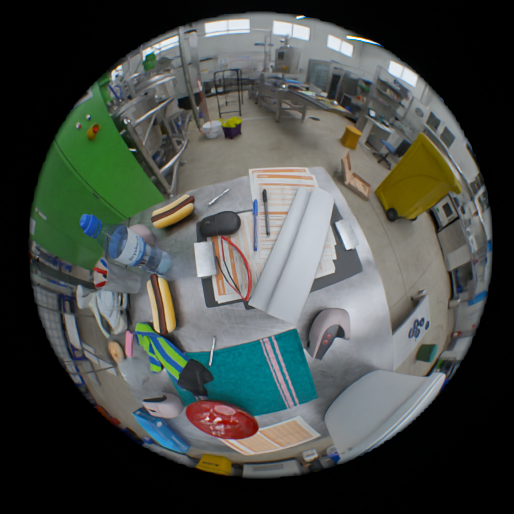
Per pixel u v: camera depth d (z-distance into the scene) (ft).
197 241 1.162
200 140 6.667
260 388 0.753
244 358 0.855
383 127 4.873
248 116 7.917
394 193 4.240
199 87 2.200
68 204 0.674
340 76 6.027
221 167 5.649
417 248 4.454
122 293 0.896
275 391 0.740
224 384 0.757
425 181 2.368
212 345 0.863
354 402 0.461
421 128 3.076
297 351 0.875
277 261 1.089
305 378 0.780
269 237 1.176
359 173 5.876
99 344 2.510
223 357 0.851
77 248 1.488
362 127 6.523
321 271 1.083
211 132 6.240
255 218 1.212
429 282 3.779
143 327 0.809
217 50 4.944
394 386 0.324
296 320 0.890
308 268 0.991
